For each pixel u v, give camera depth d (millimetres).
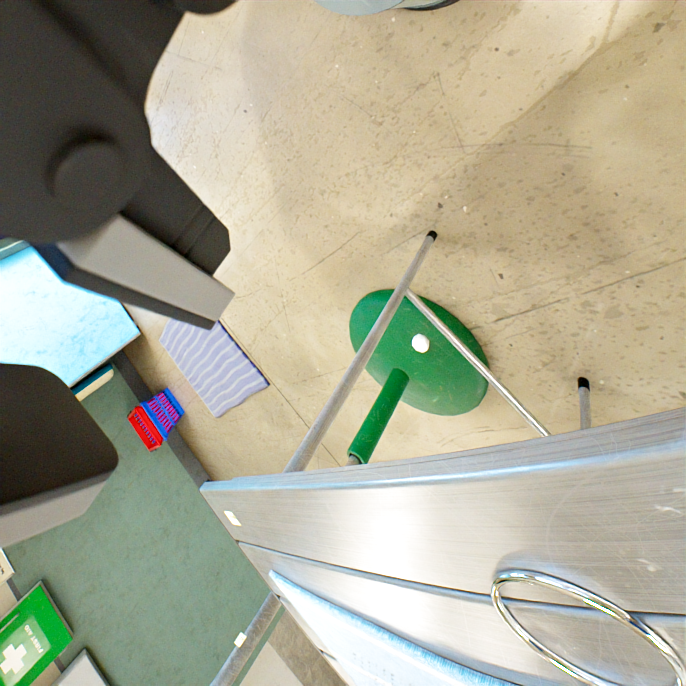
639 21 530
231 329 1689
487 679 167
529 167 697
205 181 1430
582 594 113
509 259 776
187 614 2179
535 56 635
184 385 2376
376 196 947
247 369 1701
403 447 1189
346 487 195
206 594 2281
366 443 777
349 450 772
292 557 291
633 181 596
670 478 87
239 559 2473
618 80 569
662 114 545
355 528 203
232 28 1083
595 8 560
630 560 101
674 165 553
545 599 128
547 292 744
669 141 549
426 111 794
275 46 1002
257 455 1998
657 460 89
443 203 835
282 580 317
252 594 2363
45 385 55
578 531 110
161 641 2047
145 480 2586
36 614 1850
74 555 2177
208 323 54
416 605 190
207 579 2337
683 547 89
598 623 115
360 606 238
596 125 607
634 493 95
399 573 190
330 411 457
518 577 129
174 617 2147
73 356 2290
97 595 2089
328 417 450
